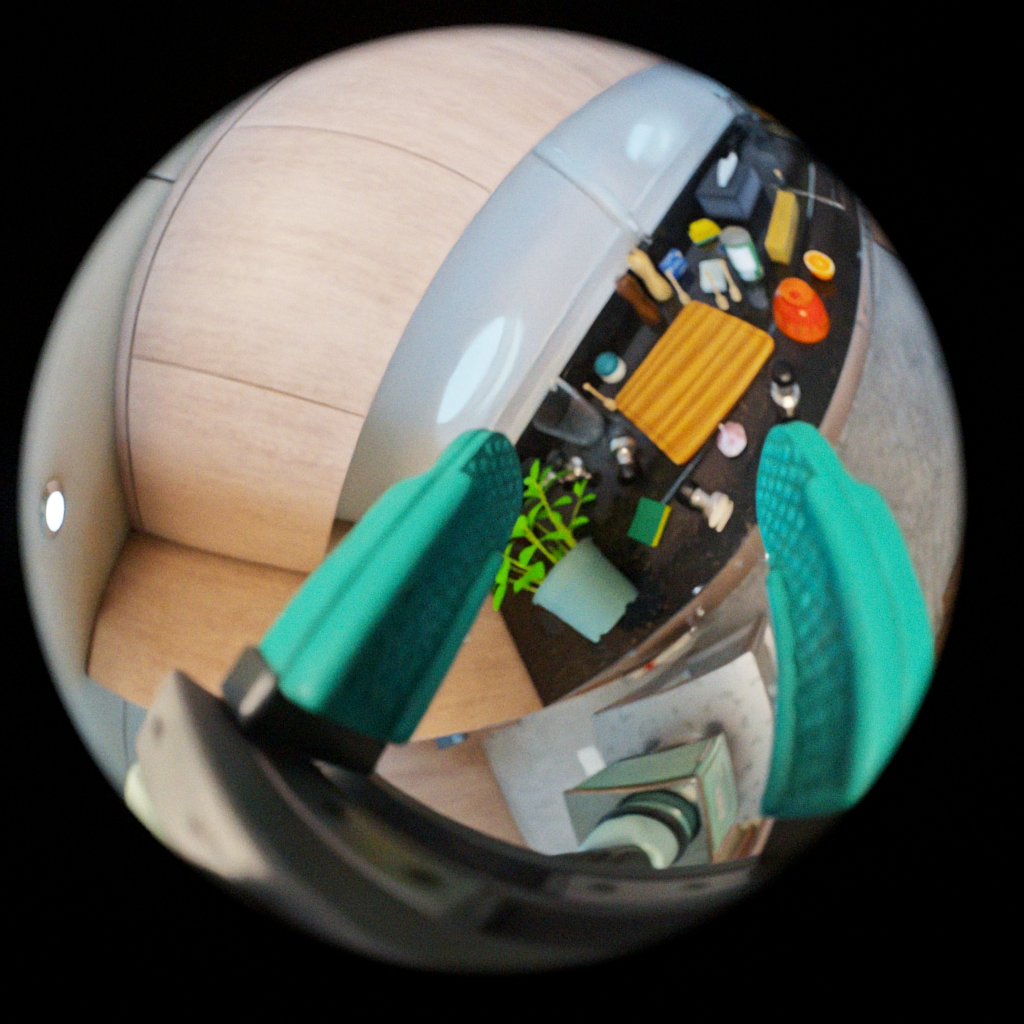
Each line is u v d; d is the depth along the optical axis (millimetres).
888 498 362
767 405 351
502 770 1672
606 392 677
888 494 363
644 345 597
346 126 114
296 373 342
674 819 167
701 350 455
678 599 443
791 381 261
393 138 159
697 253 458
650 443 557
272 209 171
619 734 508
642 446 572
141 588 262
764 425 357
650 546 516
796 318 252
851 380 330
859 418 496
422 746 1696
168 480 317
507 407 729
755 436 371
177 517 361
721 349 417
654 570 497
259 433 367
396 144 168
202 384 275
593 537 632
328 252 254
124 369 163
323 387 373
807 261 189
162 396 241
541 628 688
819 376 254
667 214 456
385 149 170
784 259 248
